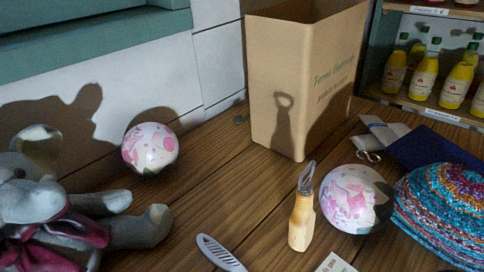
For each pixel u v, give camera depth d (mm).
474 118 1139
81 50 411
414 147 511
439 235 358
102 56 448
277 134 546
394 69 1256
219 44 627
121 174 537
